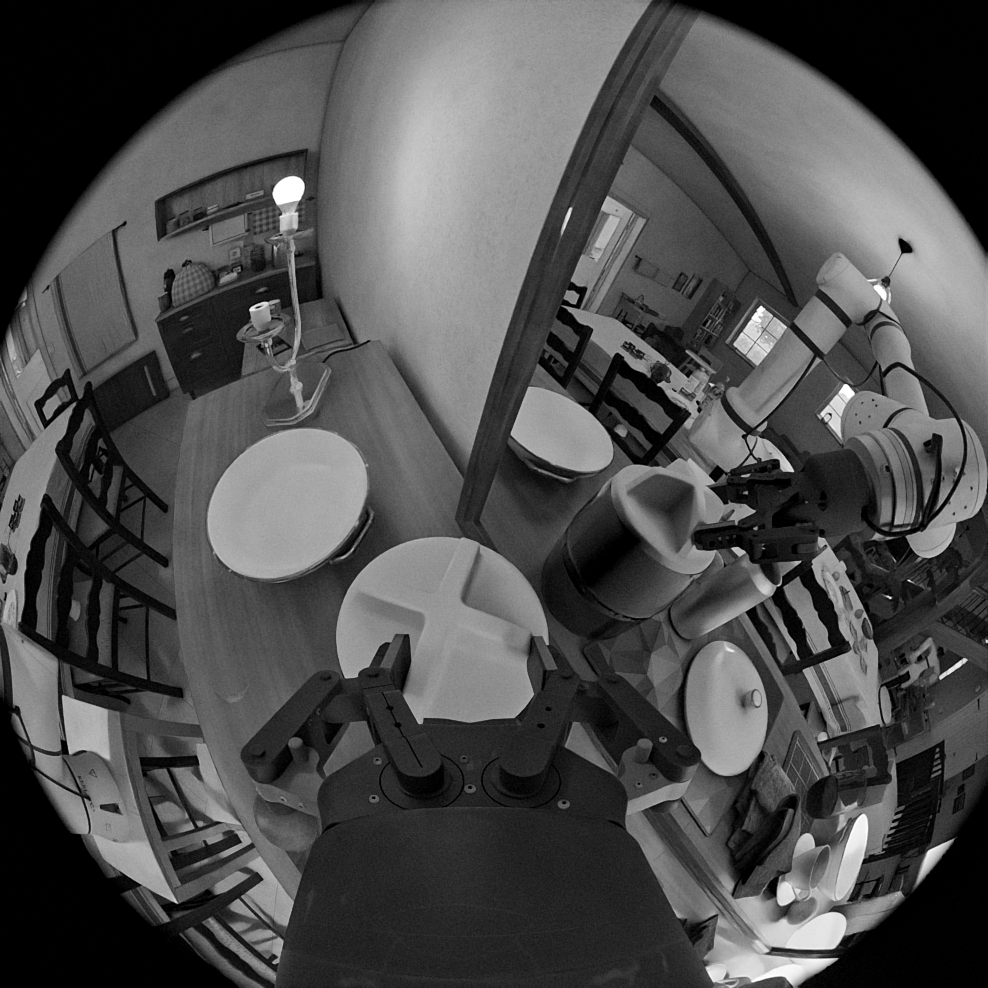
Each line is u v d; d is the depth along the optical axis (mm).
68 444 359
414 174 313
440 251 346
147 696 716
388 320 622
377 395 522
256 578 261
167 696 774
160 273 886
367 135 381
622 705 104
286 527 352
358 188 540
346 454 383
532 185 188
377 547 381
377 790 61
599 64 62
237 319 1436
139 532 1075
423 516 418
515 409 266
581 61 66
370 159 417
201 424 407
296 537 349
